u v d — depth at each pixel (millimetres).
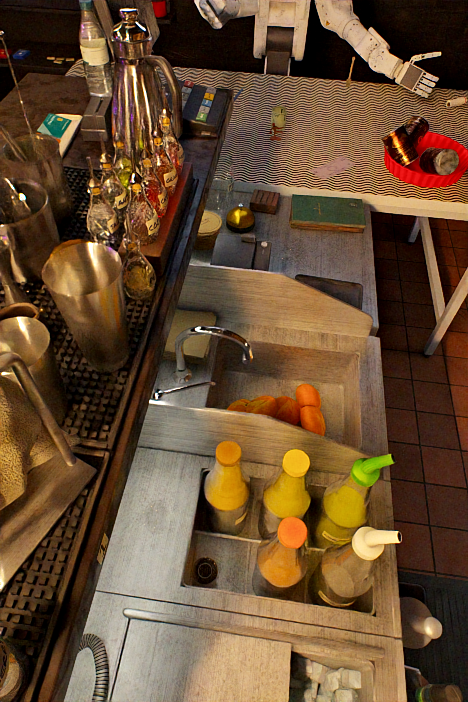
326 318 1094
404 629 844
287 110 1832
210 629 733
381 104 1880
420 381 2002
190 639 723
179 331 1079
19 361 422
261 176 1546
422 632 778
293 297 1056
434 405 1930
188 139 1102
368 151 1657
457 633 1428
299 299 1058
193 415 817
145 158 743
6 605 493
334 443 827
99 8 900
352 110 1844
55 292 537
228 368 1201
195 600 772
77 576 520
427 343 2043
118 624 749
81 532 540
